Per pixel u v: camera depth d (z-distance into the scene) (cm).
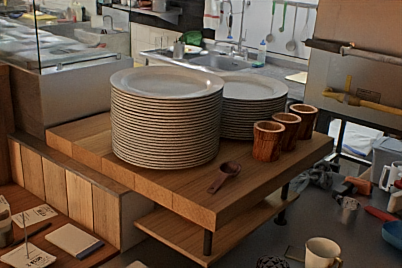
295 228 140.2
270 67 381.1
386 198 161.1
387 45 153.8
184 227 121.5
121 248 125.1
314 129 185.0
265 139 124.5
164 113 110.1
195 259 110.6
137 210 125.0
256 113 134.4
